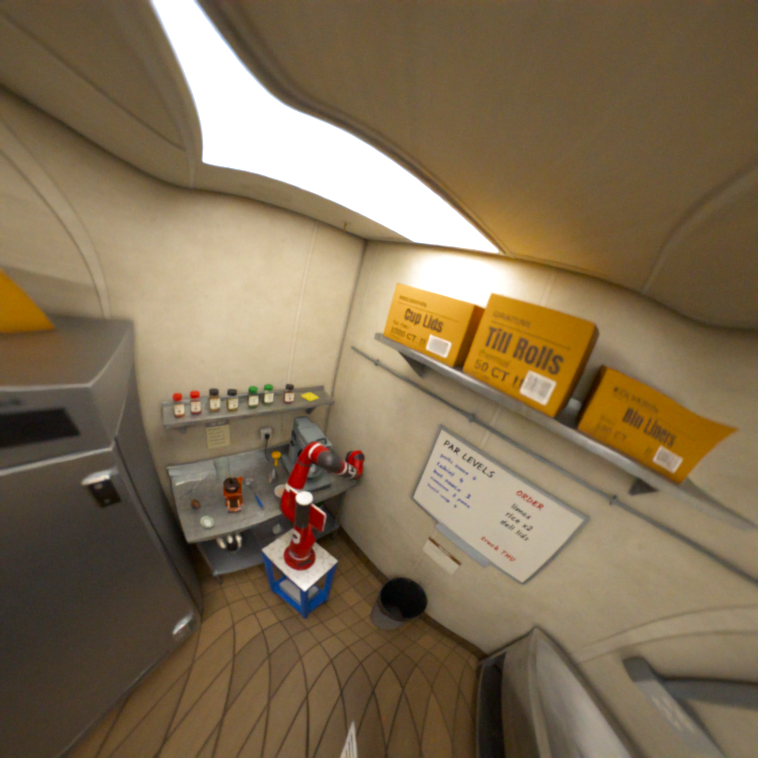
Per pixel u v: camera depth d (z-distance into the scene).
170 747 0.860
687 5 0.150
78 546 0.507
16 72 0.492
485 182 0.517
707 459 0.572
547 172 0.373
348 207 1.002
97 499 0.474
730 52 0.162
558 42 0.160
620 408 0.618
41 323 0.551
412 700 1.007
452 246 1.221
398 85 0.232
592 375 0.919
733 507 0.551
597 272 0.813
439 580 1.492
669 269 0.427
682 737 0.672
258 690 0.930
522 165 0.388
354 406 1.981
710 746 0.645
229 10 0.211
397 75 0.214
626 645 0.727
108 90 0.393
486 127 0.303
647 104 0.178
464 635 1.333
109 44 0.312
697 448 0.437
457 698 1.052
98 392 0.434
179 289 1.047
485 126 0.301
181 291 1.061
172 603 0.789
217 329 1.303
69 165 0.613
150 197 0.710
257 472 1.724
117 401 0.558
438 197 0.664
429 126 0.349
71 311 0.689
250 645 1.023
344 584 1.815
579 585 0.865
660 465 0.516
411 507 1.630
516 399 0.827
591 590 0.811
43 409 0.382
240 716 0.893
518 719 0.748
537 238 0.757
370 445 1.877
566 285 0.962
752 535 0.544
